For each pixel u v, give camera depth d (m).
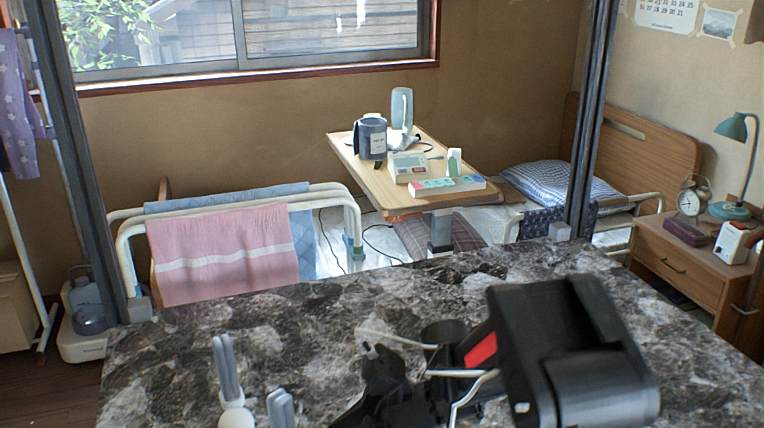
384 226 2.368
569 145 2.872
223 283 1.292
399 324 1.073
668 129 2.220
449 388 0.578
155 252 1.206
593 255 1.299
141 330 1.059
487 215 2.456
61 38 0.849
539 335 0.380
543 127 2.942
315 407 0.881
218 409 0.877
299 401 0.893
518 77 2.772
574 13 2.719
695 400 0.879
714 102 2.060
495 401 0.889
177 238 1.215
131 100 2.265
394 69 2.540
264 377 0.943
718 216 1.893
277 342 1.027
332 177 2.689
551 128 2.960
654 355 0.980
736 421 0.836
